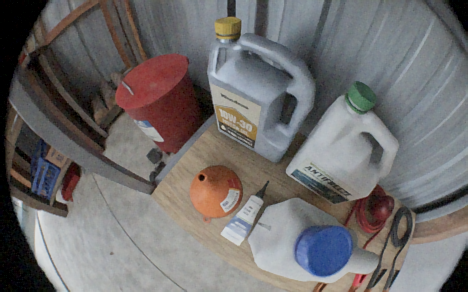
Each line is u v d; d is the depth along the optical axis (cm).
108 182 62.3
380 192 36.5
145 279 39.9
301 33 30.0
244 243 32.0
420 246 25.1
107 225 50.1
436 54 8.7
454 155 13.2
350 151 22.4
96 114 60.9
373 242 29.7
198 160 42.2
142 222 55.4
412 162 30.4
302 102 24.2
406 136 28.1
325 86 37.9
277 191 38.9
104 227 48.9
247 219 33.2
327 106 42.9
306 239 9.3
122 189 61.9
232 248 31.2
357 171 23.6
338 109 20.2
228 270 49.0
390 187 45.0
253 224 34.5
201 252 52.3
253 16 32.8
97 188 59.1
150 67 46.2
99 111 62.5
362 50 23.7
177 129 56.6
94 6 32.2
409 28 11.0
